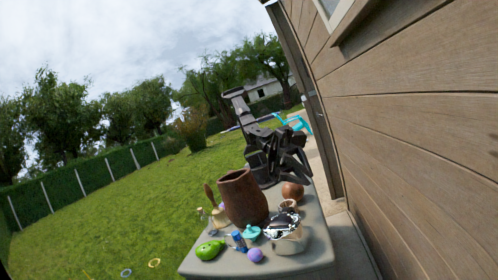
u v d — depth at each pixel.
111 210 3.210
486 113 0.086
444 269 0.129
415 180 0.306
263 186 0.751
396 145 0.382
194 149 9.541
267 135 0.457
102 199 4.747
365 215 0.816
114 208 3.258
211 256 0.374
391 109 0.367
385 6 0.232
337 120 0.966
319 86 1.134
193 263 0.372
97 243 1.608
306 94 1.448
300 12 0.829
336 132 1.083
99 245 1.564
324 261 0.277
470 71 0.102
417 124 0.270
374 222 0.668
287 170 0.419
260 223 0.465
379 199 0.575
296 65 1.429
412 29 0.194
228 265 0.346
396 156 0.393
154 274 1.033
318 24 0.660
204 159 6.619
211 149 8.887
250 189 0.467
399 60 0.270
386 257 0.508
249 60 17.619
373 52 0.359
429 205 0.245
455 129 0.159
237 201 0.450
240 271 0.318
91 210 3.508
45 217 3.163
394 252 0.431
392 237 0.455
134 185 5.748
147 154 13.892
